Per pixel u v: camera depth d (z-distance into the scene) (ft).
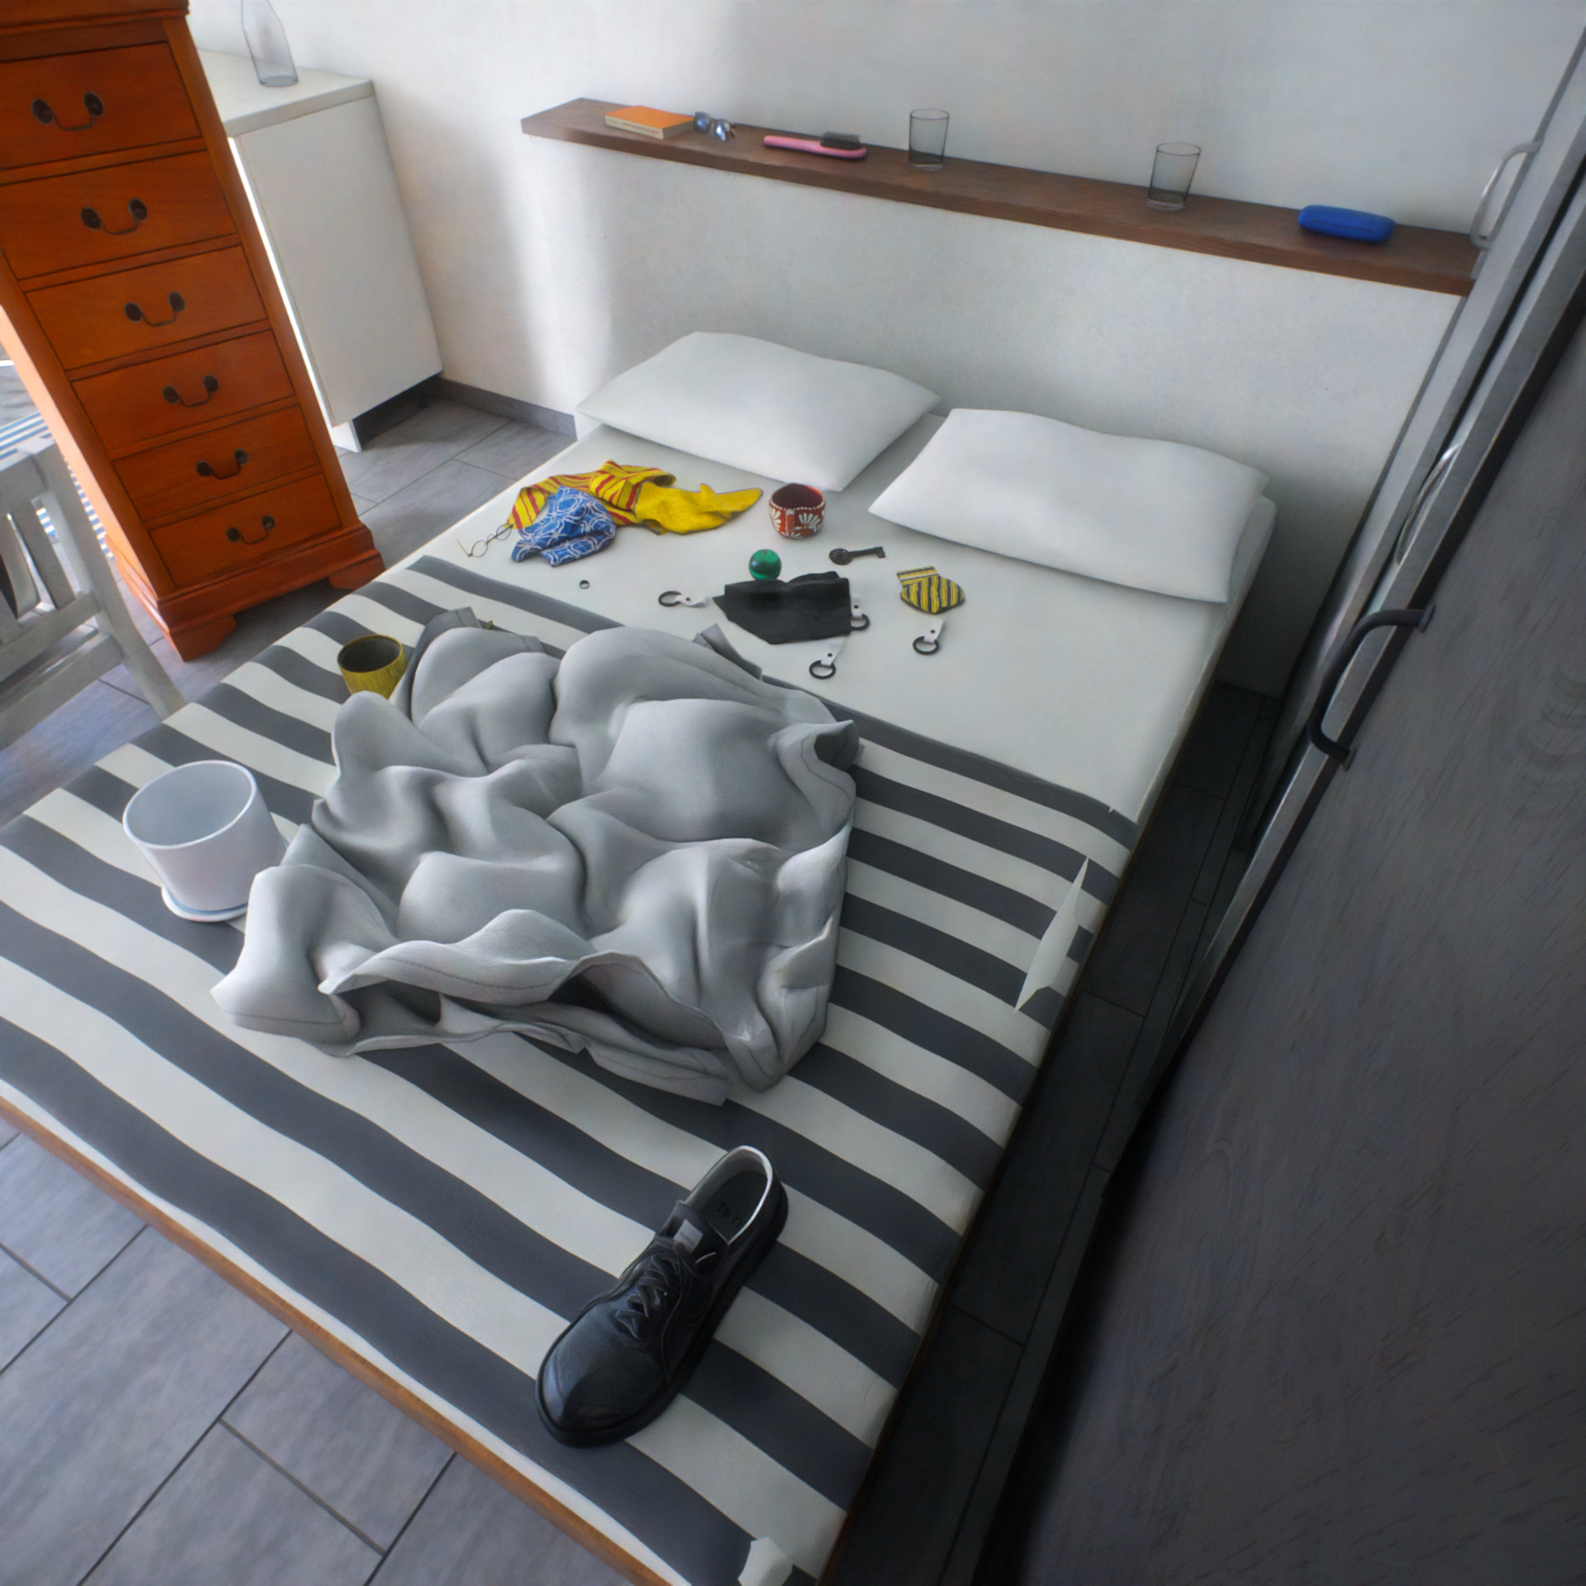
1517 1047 0.943
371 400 10.394
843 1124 3.723
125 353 6.841
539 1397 2.999
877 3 6.907
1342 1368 1.059
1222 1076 2.805
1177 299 6.467
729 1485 2.964
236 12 9.506
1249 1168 1.937
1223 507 5.974
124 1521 4.289
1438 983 1.247
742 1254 3.251
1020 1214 5.145
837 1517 2.963
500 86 8.650
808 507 6.510
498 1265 3.386
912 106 7.189
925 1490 4.352
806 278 7.592
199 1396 4.598
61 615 6.368
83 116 6.092
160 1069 3.874
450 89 8.902
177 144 6.441
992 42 6.723
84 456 7.001
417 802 4.190
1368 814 2.189
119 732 7.582
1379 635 3.304
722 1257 3.130
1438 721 1.865
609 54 8.020
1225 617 5.942
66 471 5.992
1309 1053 1.814
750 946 3.963
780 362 7.145
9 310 6.339
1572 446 1.709
